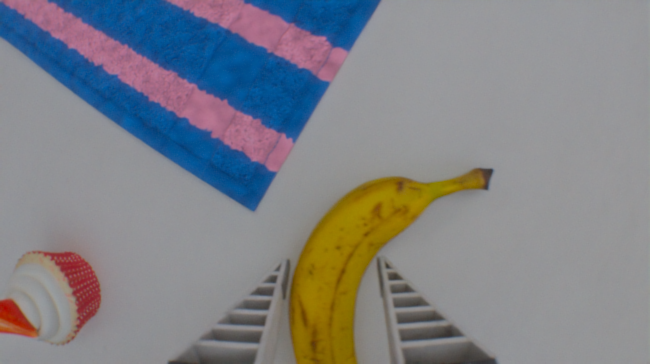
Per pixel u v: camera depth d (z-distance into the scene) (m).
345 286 0.184
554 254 0.205
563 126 0.201
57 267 0.196
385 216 0.183
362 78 0.212
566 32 0.198
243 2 0.212
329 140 0.215
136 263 0.230
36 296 0.180
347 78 0.212
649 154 0.195
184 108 0.218
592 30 0.195
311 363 0.185
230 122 0.215
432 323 0.145
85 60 0.224
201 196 0.223
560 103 0.201
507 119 0.205
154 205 0.227
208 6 0.214
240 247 0.223
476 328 0.212
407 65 0.209
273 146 0.214
